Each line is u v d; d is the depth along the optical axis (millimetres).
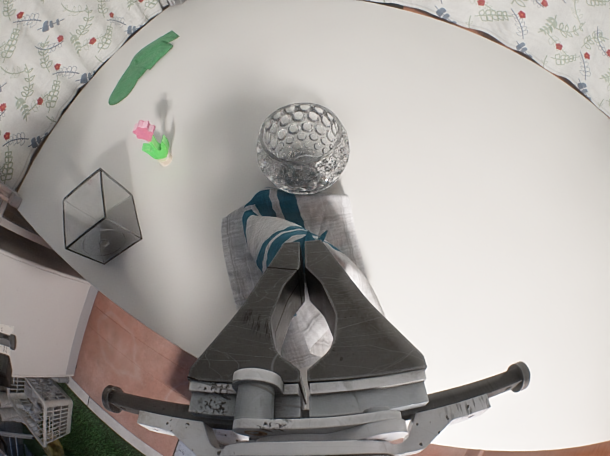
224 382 85
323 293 122
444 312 261
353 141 337
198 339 271
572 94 366
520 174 306
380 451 58
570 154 313
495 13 371
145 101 408
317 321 155
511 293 258
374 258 287
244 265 293
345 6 471
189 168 344
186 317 280
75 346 978
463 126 337
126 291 294
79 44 404
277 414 77
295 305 137
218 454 69
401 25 434
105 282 300
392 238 292
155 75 435
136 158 362
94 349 1043
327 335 188
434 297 267
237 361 92
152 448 877
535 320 243
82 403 940
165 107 394
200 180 336
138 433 898
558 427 184
